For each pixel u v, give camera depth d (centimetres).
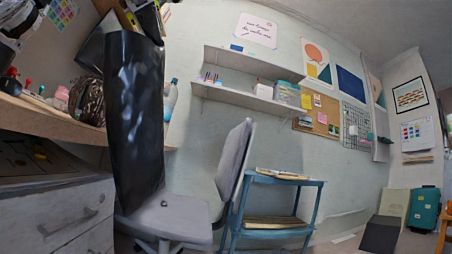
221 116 105.7
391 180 123.7
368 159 125.9
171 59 109.0
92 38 40.0
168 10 97.9
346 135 122.3
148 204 49.7
